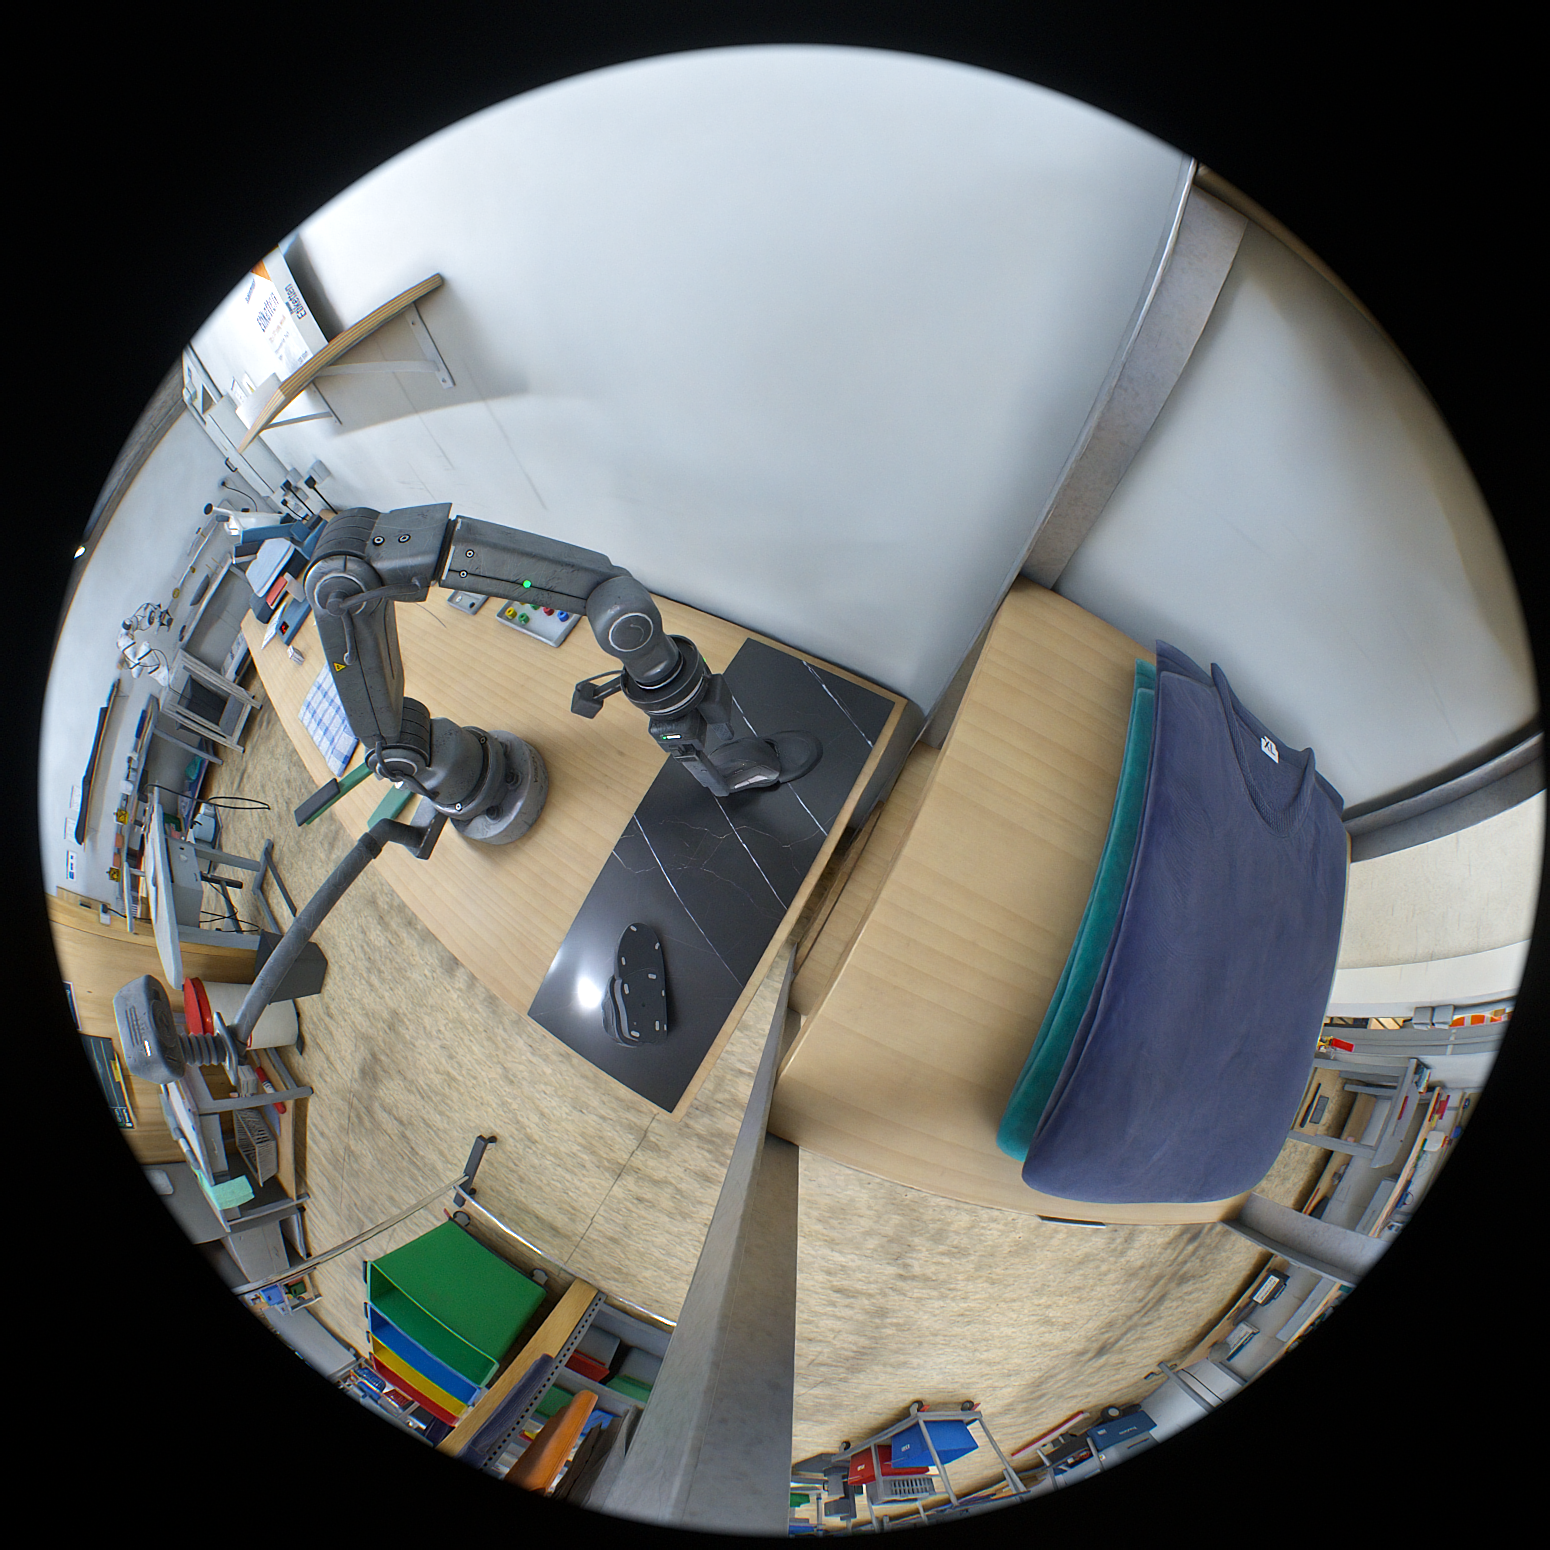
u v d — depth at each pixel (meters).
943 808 0.244
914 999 0.216
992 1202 0.176
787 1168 0.169
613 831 0.520
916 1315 0.859
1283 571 0.149
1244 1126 0.129
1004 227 0.076
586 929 0.486
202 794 1.549
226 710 1.444
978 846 0.238
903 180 0.066
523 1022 1.239
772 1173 0.159
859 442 0.269
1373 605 0.099
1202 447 0.131
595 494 0.454
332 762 0.541
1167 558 0.212
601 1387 0.396
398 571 0.173
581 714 0.368
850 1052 0.209
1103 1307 0.722
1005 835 0.239
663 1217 1.039
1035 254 0.085
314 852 1.408
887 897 0.232
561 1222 1.005
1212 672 0.221
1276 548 0.142
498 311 0.193
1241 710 0.216
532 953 0.479
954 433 0.226
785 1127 0.198
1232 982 0.164
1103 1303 0.734
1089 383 0.144
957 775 0.249
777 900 0.493
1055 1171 0.135
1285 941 0.166
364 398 0.315
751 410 0.275
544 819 0.526
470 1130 1.102
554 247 0.129
